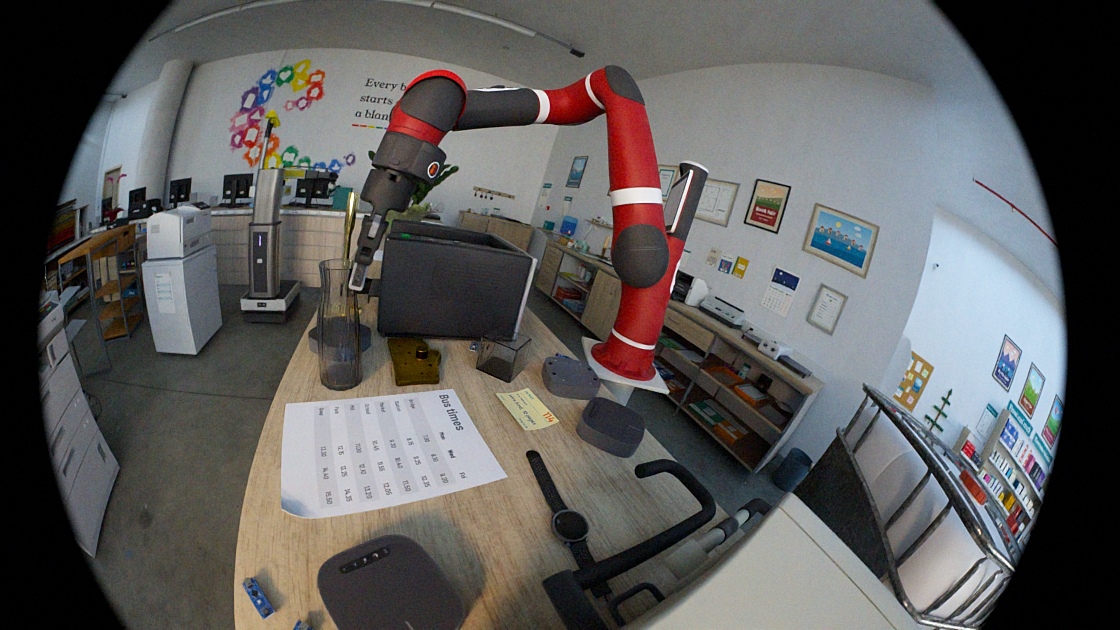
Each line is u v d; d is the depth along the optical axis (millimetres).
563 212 5564
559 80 4445
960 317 1337
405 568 201
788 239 2146
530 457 427
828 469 769
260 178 1312
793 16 861
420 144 309
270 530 179
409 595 179
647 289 766
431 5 1955
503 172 5968
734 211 2636
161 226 632
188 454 656
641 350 806
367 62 3343
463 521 300
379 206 333
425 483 329
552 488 384
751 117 2225
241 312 1833
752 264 2511
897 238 1187
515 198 6406
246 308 1671
